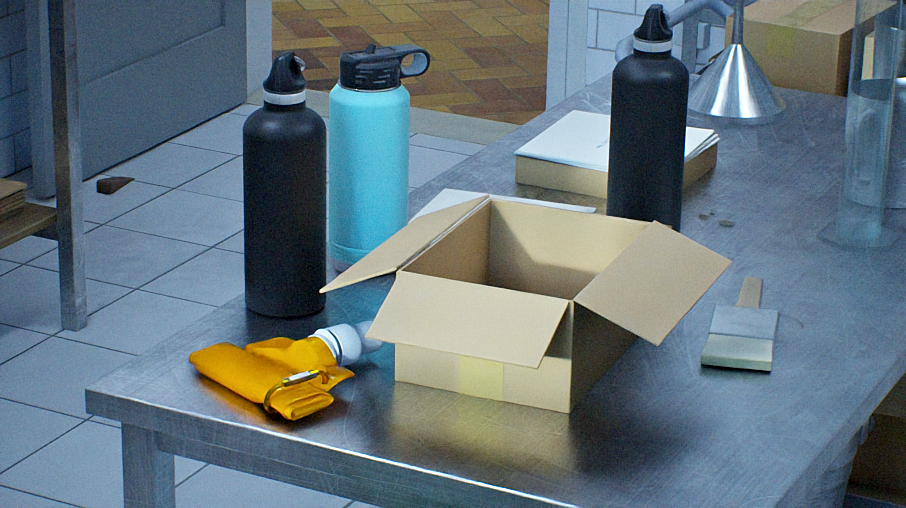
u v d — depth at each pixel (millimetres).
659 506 2044
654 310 2221
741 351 2352
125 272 4949
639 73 2606
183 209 5343
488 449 2149
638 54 2620
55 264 4986
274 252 2420
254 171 2399
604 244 2430
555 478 2093
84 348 4547
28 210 4572
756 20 3506
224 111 6061
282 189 2394
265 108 2399
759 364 2333
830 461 2197
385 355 2357
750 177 2934
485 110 6149
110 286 4869
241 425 2190
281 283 2432
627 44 3549
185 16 5826
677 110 2624
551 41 5672
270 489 3971
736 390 2291
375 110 2498
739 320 2427
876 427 3613
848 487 3642
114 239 5142
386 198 2539
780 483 2093
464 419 2212
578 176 2850
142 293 4834
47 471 4020
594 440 2173
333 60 6590
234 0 6008
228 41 6016
